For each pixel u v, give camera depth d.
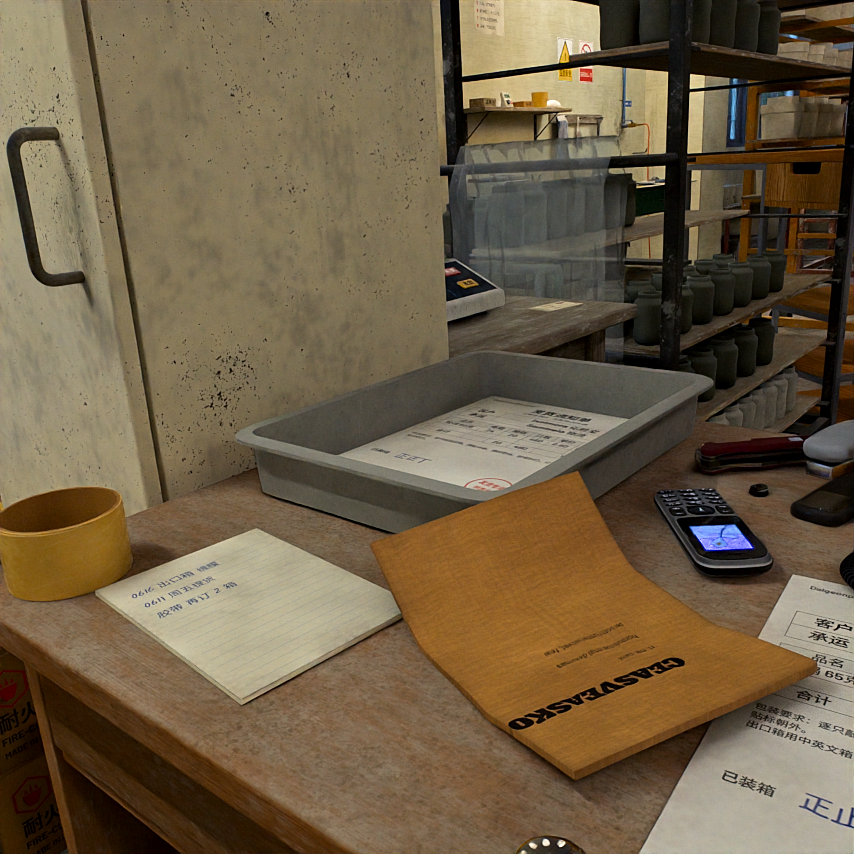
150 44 0.650
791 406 2.469
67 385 0.747
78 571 0.542
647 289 1.856
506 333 1.290
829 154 2.716
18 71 0.657
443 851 0.328
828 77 2.331
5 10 0.645
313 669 0.452
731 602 0.495
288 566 0.563
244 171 0.736
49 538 0.529
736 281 2.046
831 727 0.380
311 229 0.805
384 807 0.352
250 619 0.499
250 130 0.734
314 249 0.812
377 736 0.396
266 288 0.774
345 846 0.335
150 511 0.680
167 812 0.512
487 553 0.503
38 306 0.742
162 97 0.665
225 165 0.720
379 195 0.869
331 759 0.383
